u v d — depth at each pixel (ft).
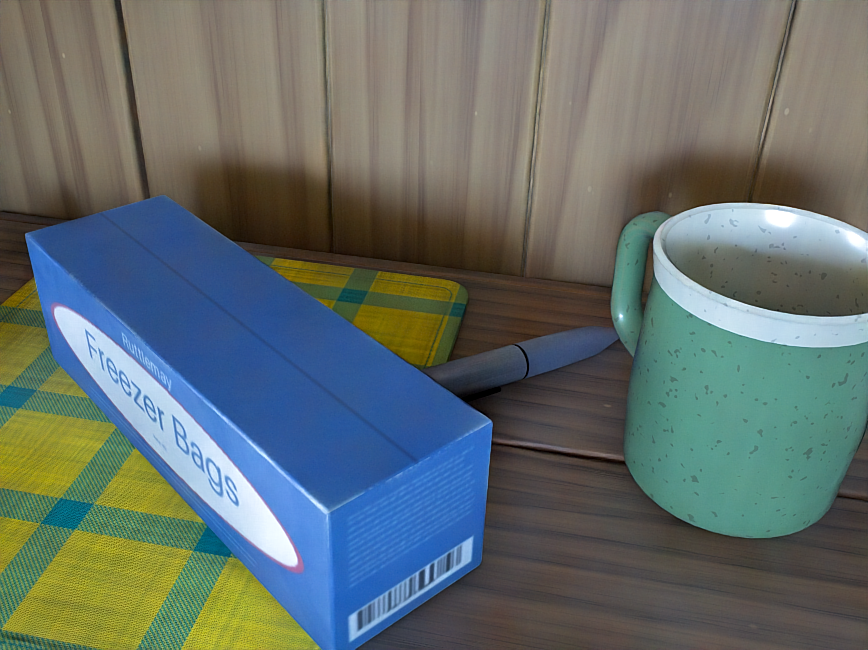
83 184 1.647
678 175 1.423
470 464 0.888
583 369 1.330
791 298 1.131
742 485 0.997
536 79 1.390
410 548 0.879
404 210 1.548
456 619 0.946
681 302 0.953
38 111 1.587
